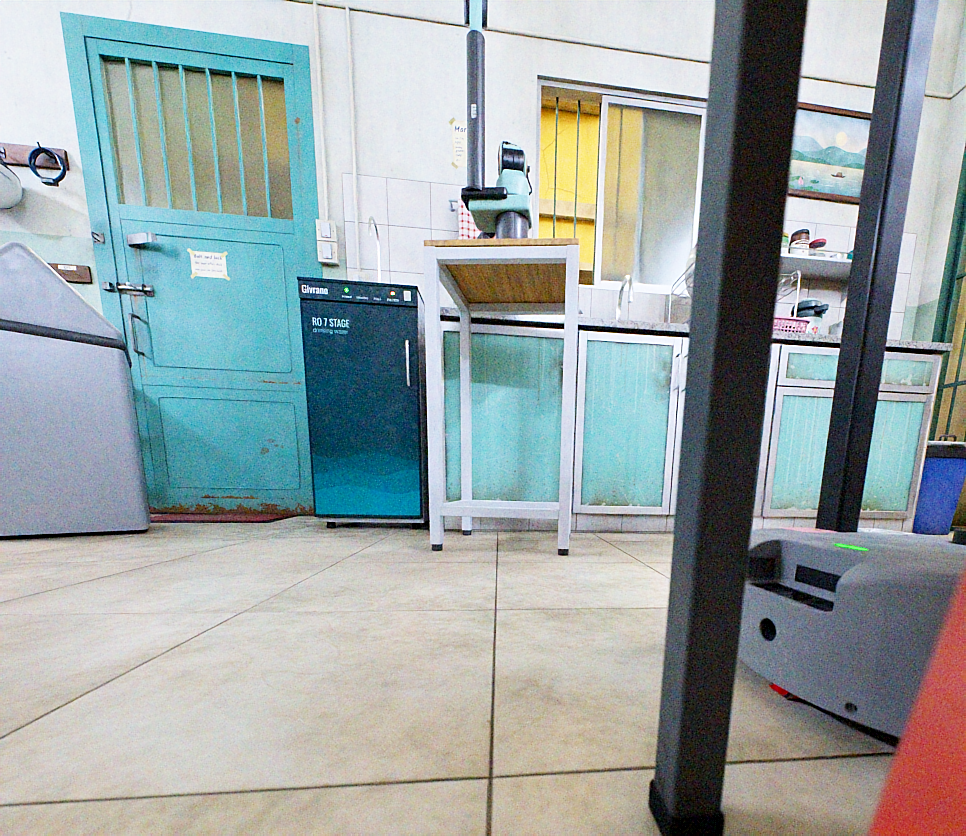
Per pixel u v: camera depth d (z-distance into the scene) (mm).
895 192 486
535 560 1130
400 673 464
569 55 1934
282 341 2006
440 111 1914
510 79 1924
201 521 1772
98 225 1840
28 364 1198
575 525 1746
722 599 226
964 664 77
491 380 1595
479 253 1088
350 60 1831
